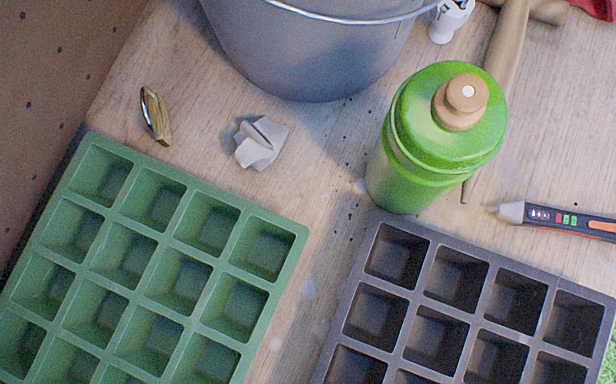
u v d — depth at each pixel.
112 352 0.381
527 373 0.372
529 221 0.427
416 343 0.425
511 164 0.456
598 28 0.483
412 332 0.427
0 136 0.348
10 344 0.412
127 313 0.387
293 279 0.439
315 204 0.452
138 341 0.417
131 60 0.485
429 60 0.479
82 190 0.427
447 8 0.428
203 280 0.439
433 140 0.273
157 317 0.432
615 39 0.481
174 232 0.401
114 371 0.395
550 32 0.483
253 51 0.385
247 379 0.423
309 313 0.433
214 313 0.417
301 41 0.345
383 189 0.386
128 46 0.488
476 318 0.381
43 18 0.342
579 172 0.454
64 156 0.466
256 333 0.382
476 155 0.272
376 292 0.415
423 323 0.428
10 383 0.377
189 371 0.412
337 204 0.452
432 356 0.422
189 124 0.470
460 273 0.436
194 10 0.494
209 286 0.390
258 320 0.384
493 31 0.484
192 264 0.442
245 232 0.410
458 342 0.390
